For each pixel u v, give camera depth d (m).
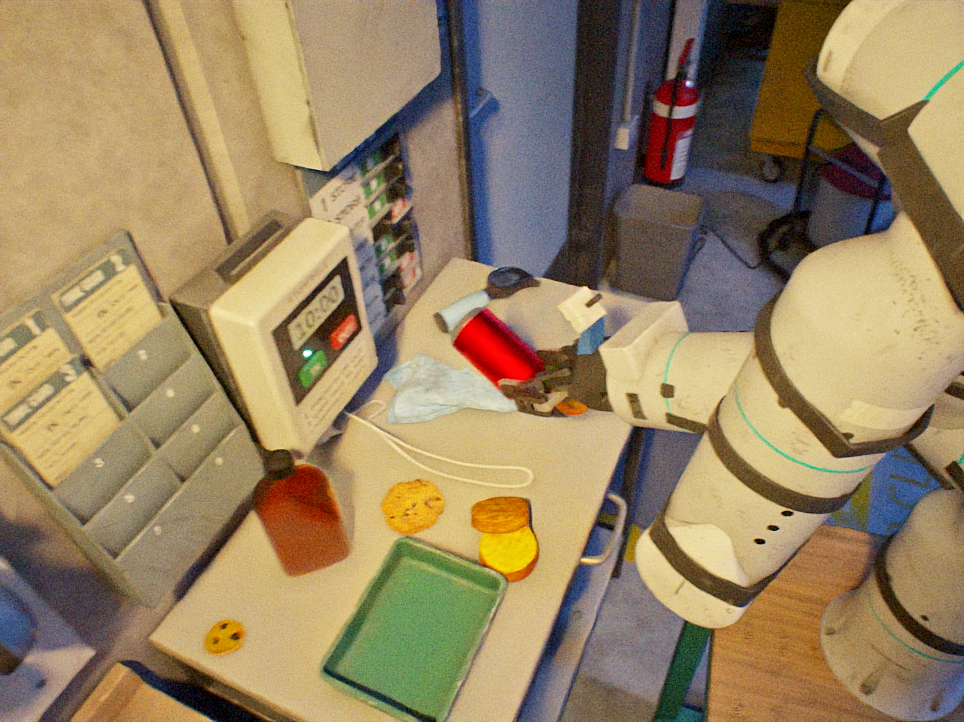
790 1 2.654
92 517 0.706
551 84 1.978
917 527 0.690
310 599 0.907
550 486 1.013
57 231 0.628
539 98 1.921
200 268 0.799
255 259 0.784
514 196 1.945
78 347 0.669
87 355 0.681
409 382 1.159
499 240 1.929
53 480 0.662
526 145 1.925
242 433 0.849
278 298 0.754
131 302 0.707
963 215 0.320
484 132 1.650
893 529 1.965
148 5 0.666
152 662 0.905
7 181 0.576
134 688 0.849
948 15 0.338
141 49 0.657
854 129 0.382
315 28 0.756
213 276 0.784
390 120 1.061
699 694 1.679
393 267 1.182
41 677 0.698
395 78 0.923
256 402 0.829
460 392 1.114
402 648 0.852
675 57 2.742
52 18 0.575
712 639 0.894
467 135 1.327
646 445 2.207
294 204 0.922
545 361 0.894
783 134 2.980
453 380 1.140
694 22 2.631
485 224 1.806
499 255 1.960
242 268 0.766
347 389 0.938
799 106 2.882
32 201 0.600
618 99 2.300
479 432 1.090
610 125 2.249
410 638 0.860
